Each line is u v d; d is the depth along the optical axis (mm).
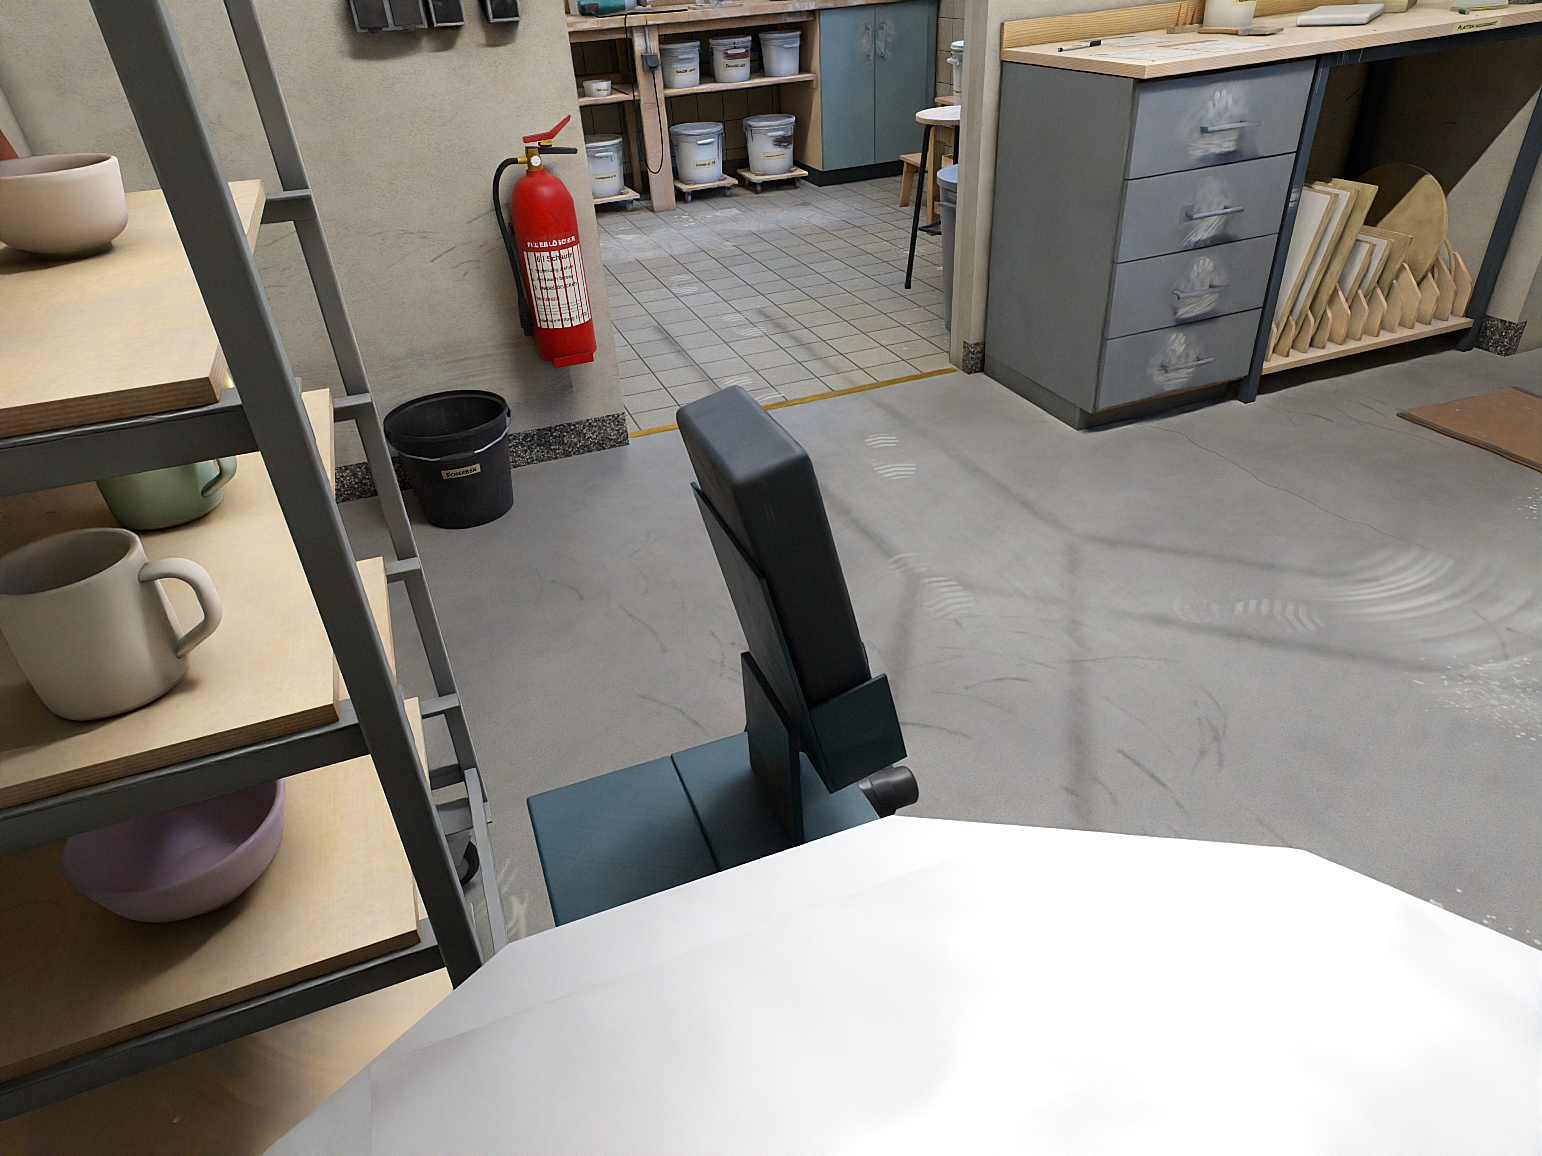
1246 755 1681
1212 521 2325
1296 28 2600
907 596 2137
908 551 2292
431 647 1346
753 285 4133
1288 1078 356
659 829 617
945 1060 368
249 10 956
